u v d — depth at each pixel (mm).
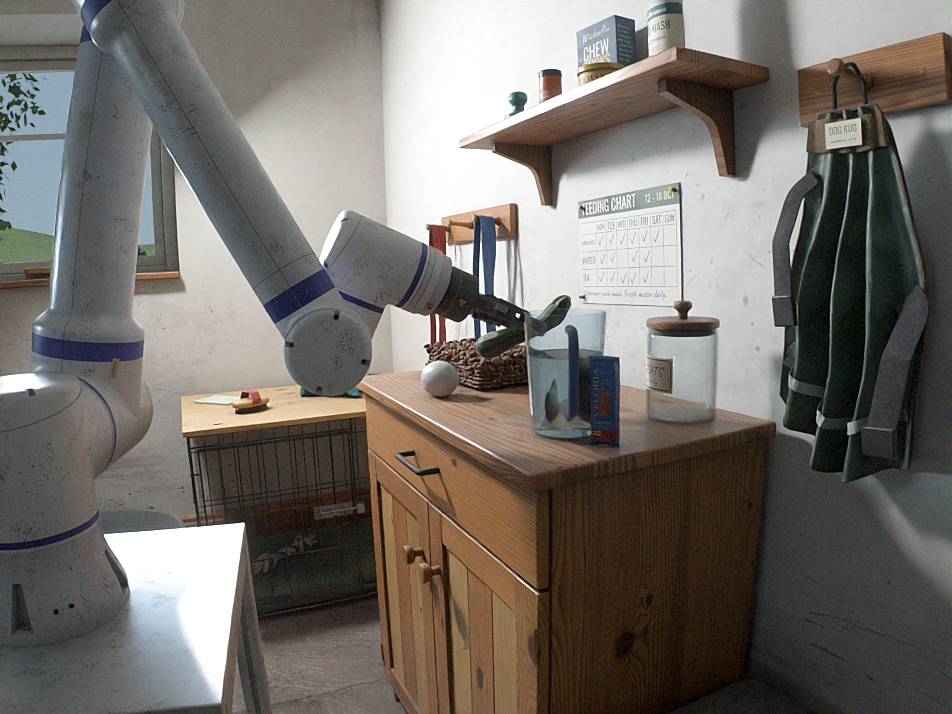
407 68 2124
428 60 1953
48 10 1844
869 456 701
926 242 668
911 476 705
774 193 865
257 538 2287
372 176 2402
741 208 923
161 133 680
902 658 710
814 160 735
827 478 820
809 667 849
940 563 668
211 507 2250
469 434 873
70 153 763
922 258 621
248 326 2269
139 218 840
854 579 782
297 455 2397
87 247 777
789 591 885
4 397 594
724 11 900
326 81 2284
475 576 924
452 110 1823
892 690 721
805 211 757
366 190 2399
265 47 2174
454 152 1835
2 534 603
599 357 781
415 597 1198
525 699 792
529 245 1500
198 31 2068
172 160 2371
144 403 906
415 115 2090
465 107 1744
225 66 2125
